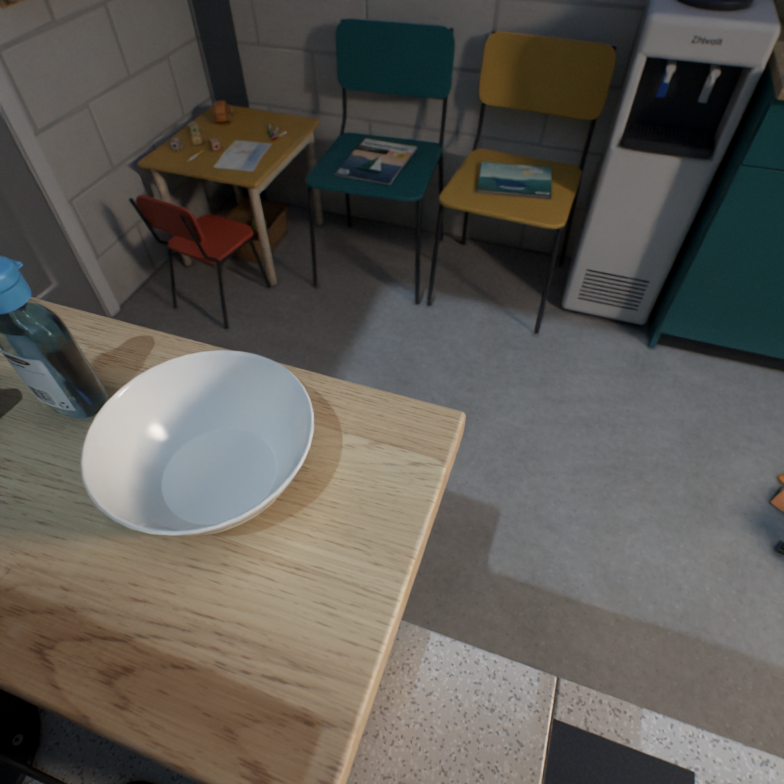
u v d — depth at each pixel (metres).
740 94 1.439
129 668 0.282
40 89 1.646
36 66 1.617
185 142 2.085
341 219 2.558
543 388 1.873
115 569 0.316
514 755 0.423
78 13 1.700
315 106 2.244
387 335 2.052
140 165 1.992
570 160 2.053
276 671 0.280
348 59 1.961
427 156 2.002
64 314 0.460
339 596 0.304
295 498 0.345
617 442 1.725
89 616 0.299
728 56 1.385
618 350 1.985
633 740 0.429
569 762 0.320
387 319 2.109
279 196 2.634
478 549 1.502
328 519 0.335
